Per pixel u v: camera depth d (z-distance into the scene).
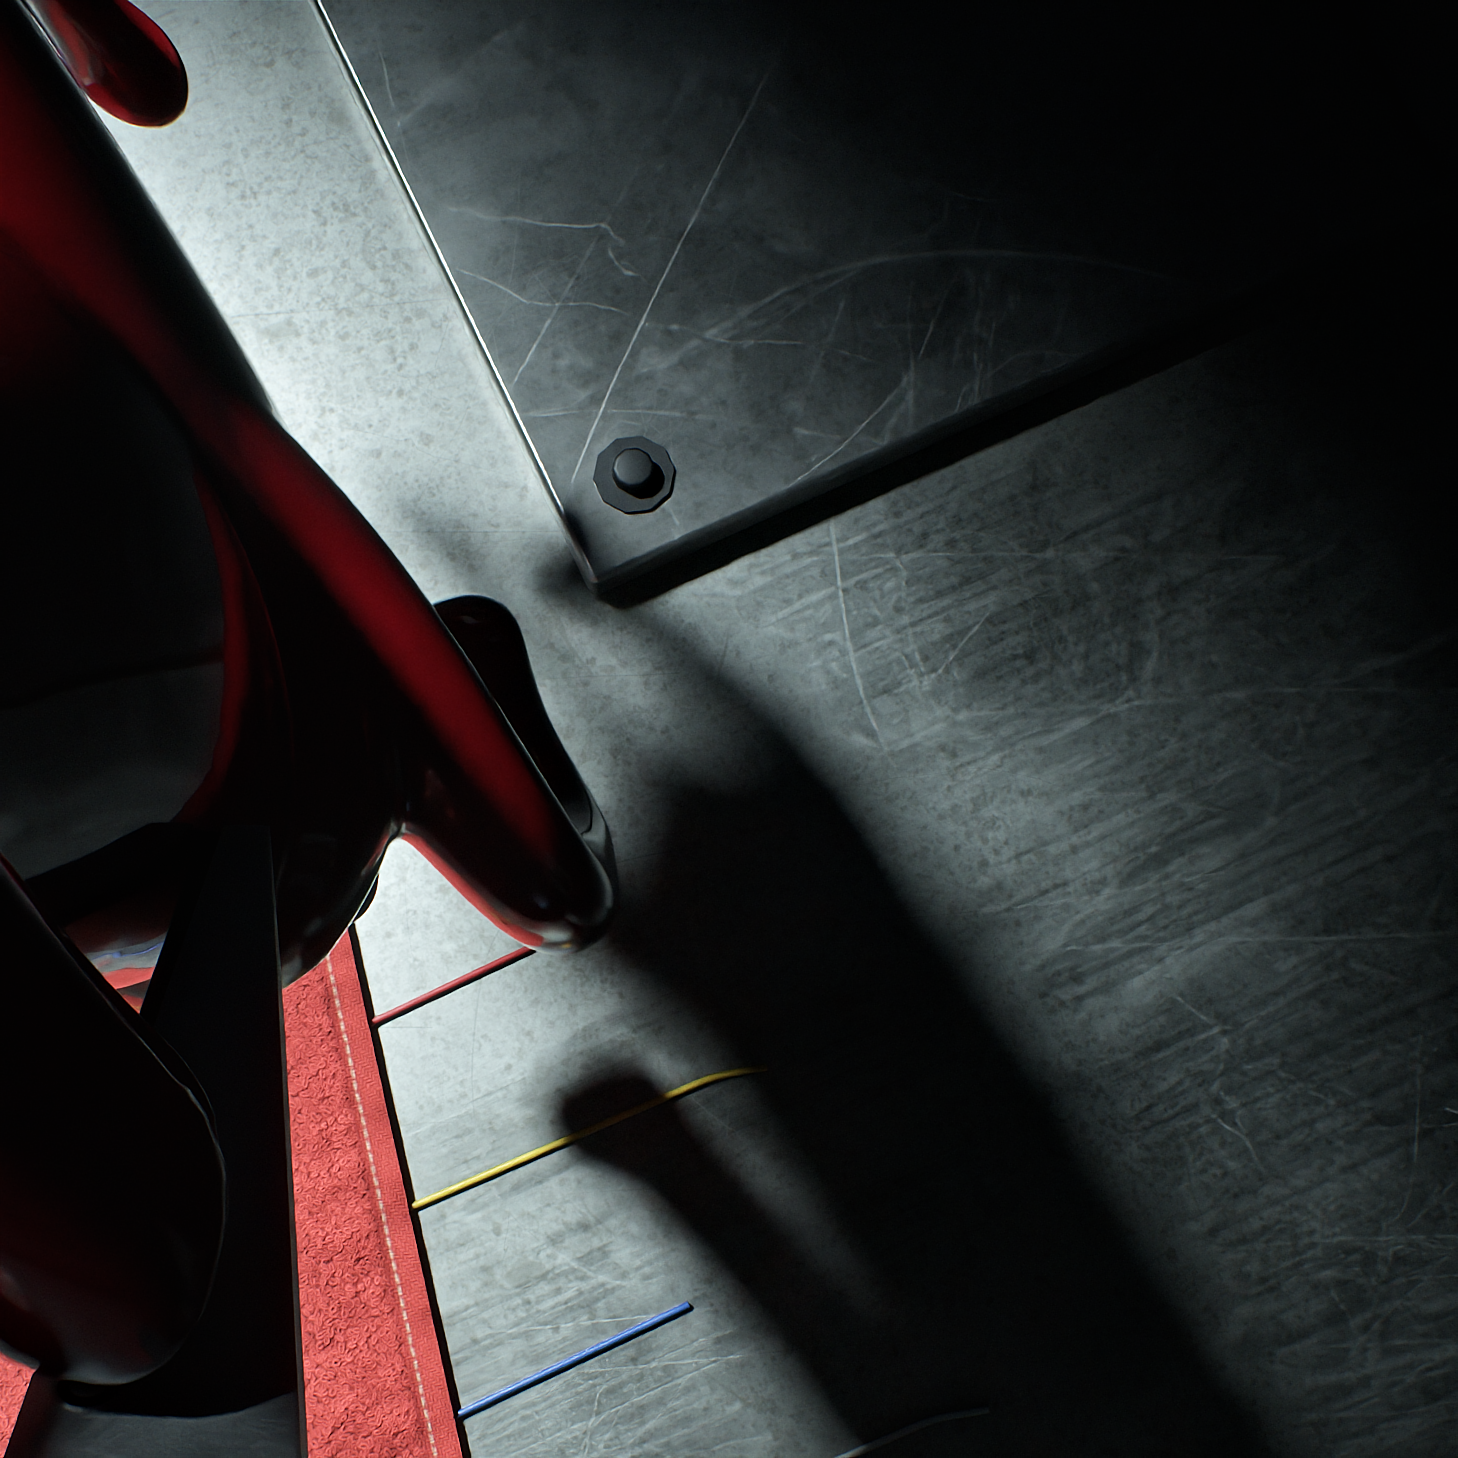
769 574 0.530
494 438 0.538
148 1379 0.134
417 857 0.524
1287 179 0.525
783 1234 0.507
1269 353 0.531
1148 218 0.525
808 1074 0.512
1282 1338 0.499
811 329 0.525
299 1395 0.138
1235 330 0.533
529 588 0.532
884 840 0.519
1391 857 0.513
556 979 0.518
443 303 0.543
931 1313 0.503
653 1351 0.505
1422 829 0.514
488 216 0.533
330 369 0.542
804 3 0.537
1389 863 0.513
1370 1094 0.506
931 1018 0.513
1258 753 0.518
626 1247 0.509
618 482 0.517
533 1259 0.509
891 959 0.515
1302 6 0.531
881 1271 0.505
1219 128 0.527
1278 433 0.528
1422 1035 0.507
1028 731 0.521
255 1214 0.149
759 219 0.530
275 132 0.552
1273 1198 0.503
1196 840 0.516
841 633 0.527
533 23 0.539
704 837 0.521
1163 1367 0.499
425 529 0.535
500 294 0.530
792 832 0.520
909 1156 0.508
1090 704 0.521
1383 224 0.522
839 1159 0.509
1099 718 0.521
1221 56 0.530
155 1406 0.132
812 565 0.529
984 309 0.524
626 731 0.526
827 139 0.532
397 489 0.537
